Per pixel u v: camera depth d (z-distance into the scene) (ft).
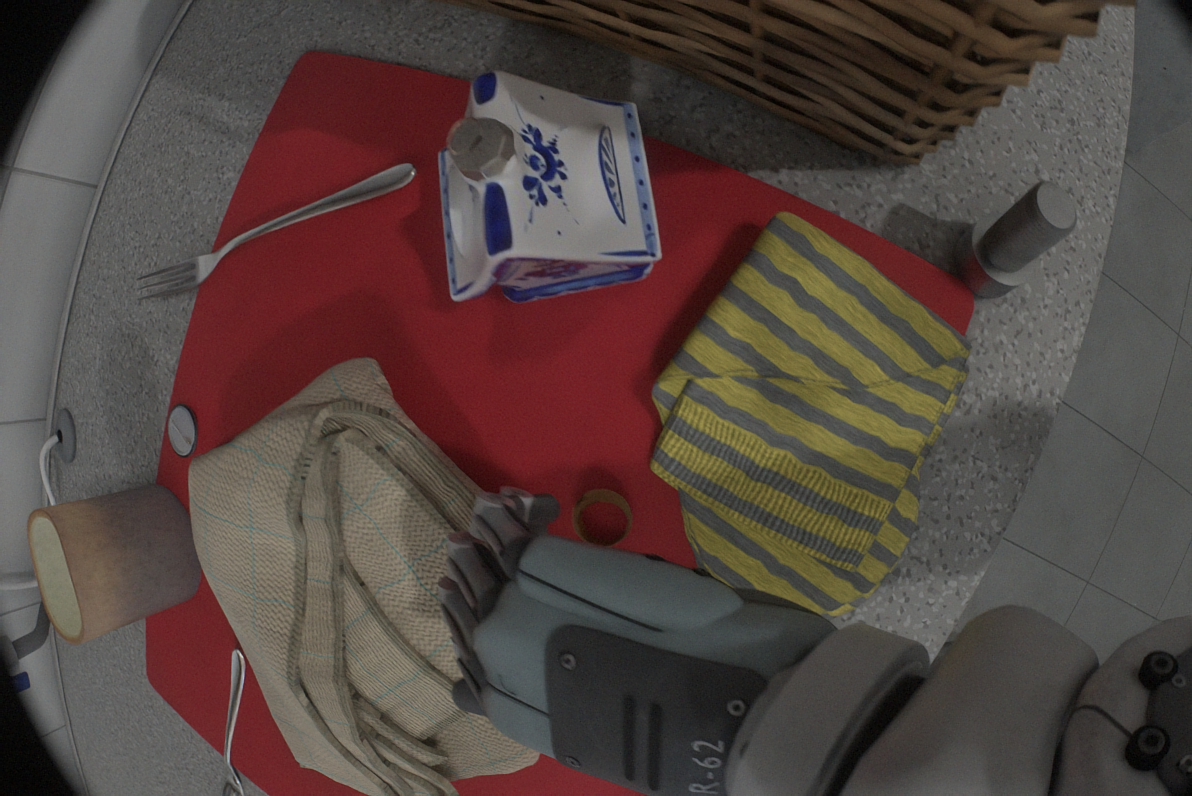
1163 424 3.186
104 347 1.011
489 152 0.479
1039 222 0.521
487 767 0.815
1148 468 3.226
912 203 0.743
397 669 0.747
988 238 0.647
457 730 0.823
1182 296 3.091
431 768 0.849
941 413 0.713
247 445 0.710
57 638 1.172
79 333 1.035
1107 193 0.682
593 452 0.818
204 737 1.014
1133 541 3.267
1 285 0.790
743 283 0.702
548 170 0.557
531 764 0.814
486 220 0.523
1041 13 0.251
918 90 0.475
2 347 0.850
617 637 0.332
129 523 0.799
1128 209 3.147
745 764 0.255
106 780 1.214
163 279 0.961
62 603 0.705
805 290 0.700
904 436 0.721
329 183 0.866
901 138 0.611
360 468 0.731
